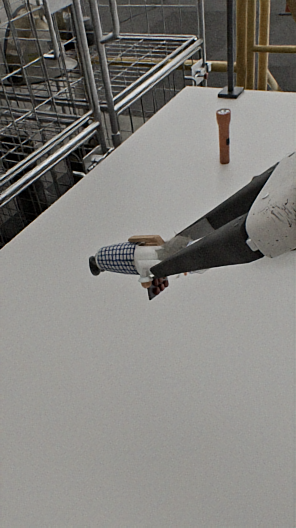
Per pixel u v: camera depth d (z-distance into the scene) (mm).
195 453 684
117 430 725
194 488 649
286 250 368
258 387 750
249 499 631
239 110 1484
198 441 697
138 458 689
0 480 692
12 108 1679
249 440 689
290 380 753
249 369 777
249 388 751
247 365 783
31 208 2300
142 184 1238
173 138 1404
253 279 928
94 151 1563
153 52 8111
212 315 872
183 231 515
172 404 746
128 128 6116
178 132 1428
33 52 1789
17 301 964
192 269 447
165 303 909
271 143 1309
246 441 688
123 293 944
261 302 881
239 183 1184
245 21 2169
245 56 2255
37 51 1611
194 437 702
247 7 2073
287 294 889
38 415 762
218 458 675
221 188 1178
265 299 886
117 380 792
